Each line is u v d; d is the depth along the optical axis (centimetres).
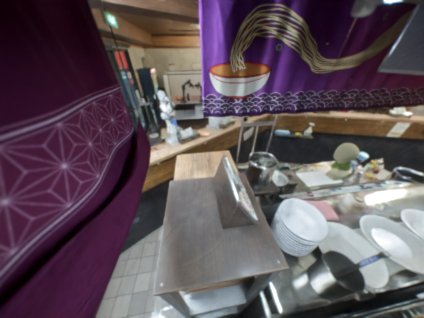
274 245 45.3
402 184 109.9
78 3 30.0
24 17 19.3
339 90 74.2
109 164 34.9
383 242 73.8
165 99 206.9
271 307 63.9
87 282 22.2
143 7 90.2
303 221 66.2
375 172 166.5
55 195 21.8
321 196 100.0
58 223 22.2
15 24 18.0
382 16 56.9
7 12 17.4
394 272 64.1
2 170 17.0
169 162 143.1
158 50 466.1
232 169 56.8
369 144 248.4
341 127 236.3
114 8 90.3
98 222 27.2
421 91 82.9
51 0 24.6
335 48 62.7
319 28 57.2
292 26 55.0
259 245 45.3
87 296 21.6
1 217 16.9
